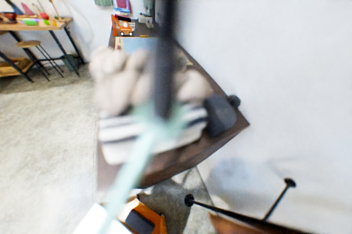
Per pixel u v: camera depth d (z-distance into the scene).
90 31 1.773
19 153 0.913
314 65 0.252
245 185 0.595
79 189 0.883
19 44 1.174
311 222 0.312
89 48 1.968
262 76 0.397
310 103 0.277
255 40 0.386
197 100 0.269
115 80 0.192
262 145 0.457
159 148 0.272
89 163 1.039
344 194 0.236
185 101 0.285
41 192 0.792
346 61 0.201
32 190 0.782
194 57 0.833
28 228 0.649
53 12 1.370
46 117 1.216
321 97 0.253
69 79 1.724
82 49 1.919
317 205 0.293
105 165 0.249
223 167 0.778
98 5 1.561
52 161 0.955
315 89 0.261
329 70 0.229
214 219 0.259
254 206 0.550
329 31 0.214
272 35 0.328
